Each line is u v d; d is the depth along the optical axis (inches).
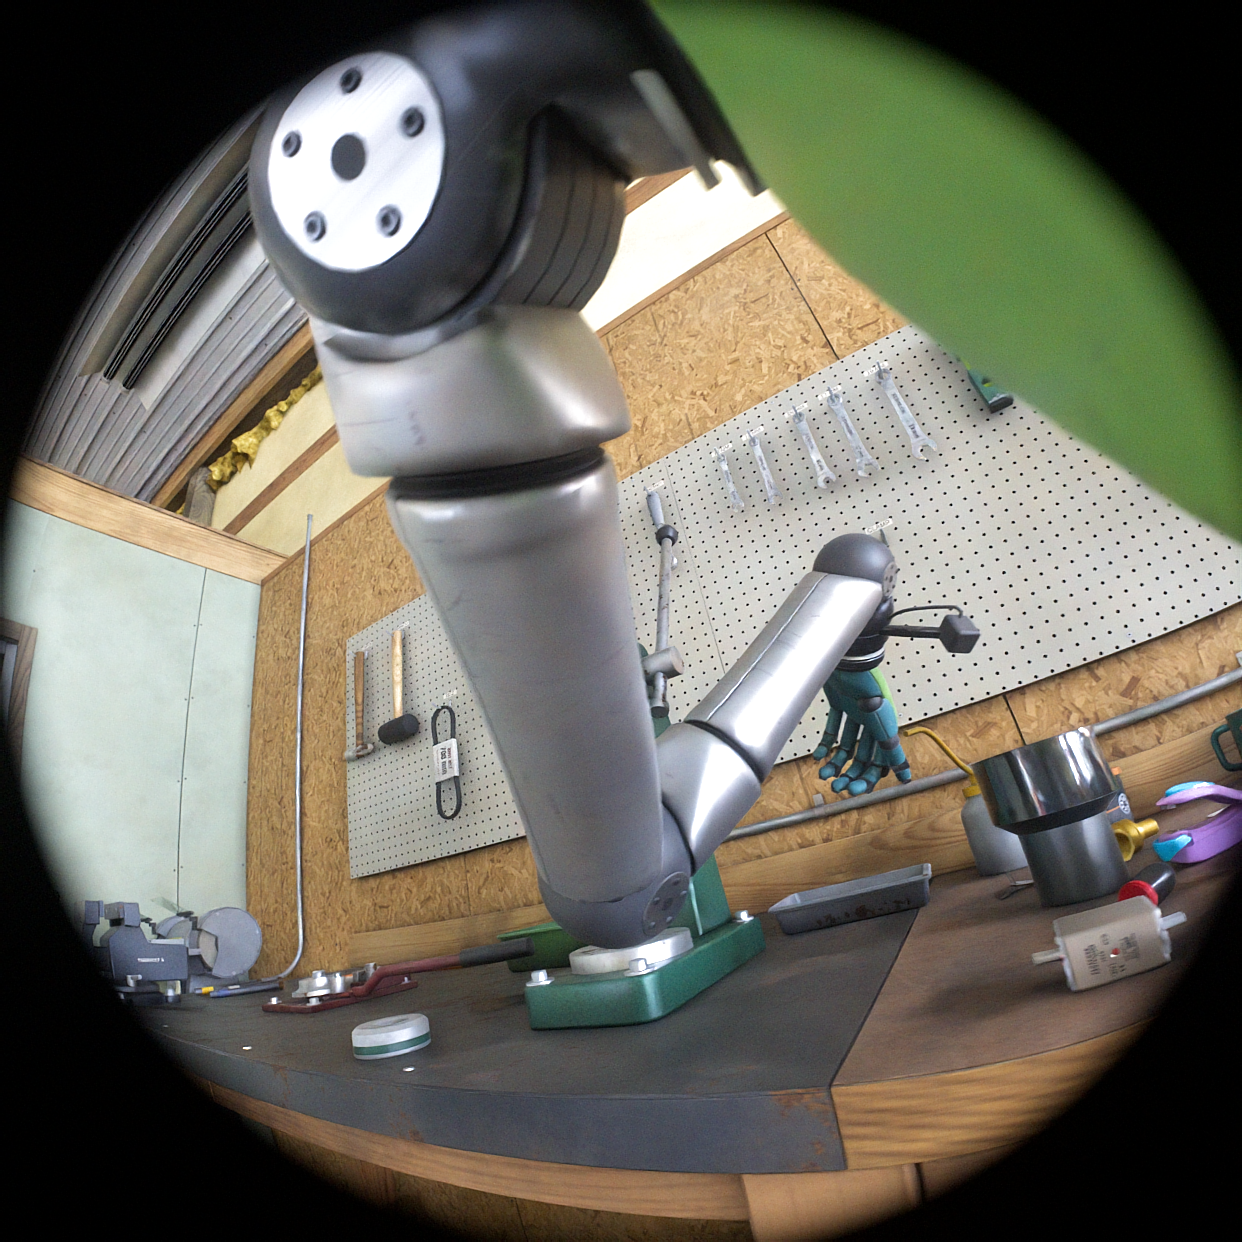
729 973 20.51
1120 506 32.28
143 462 139.41
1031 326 3.09
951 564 36.92
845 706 22.97
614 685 9.55
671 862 12.41
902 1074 8.45
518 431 6.62
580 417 7.05
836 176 3.42
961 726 35.08
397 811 57.81
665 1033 14.42
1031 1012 9.18
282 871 68.02
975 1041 8.82
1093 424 3.41
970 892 23.94
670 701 44.97
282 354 117.43
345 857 62.08
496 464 6.72
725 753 14.34
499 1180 12.32
